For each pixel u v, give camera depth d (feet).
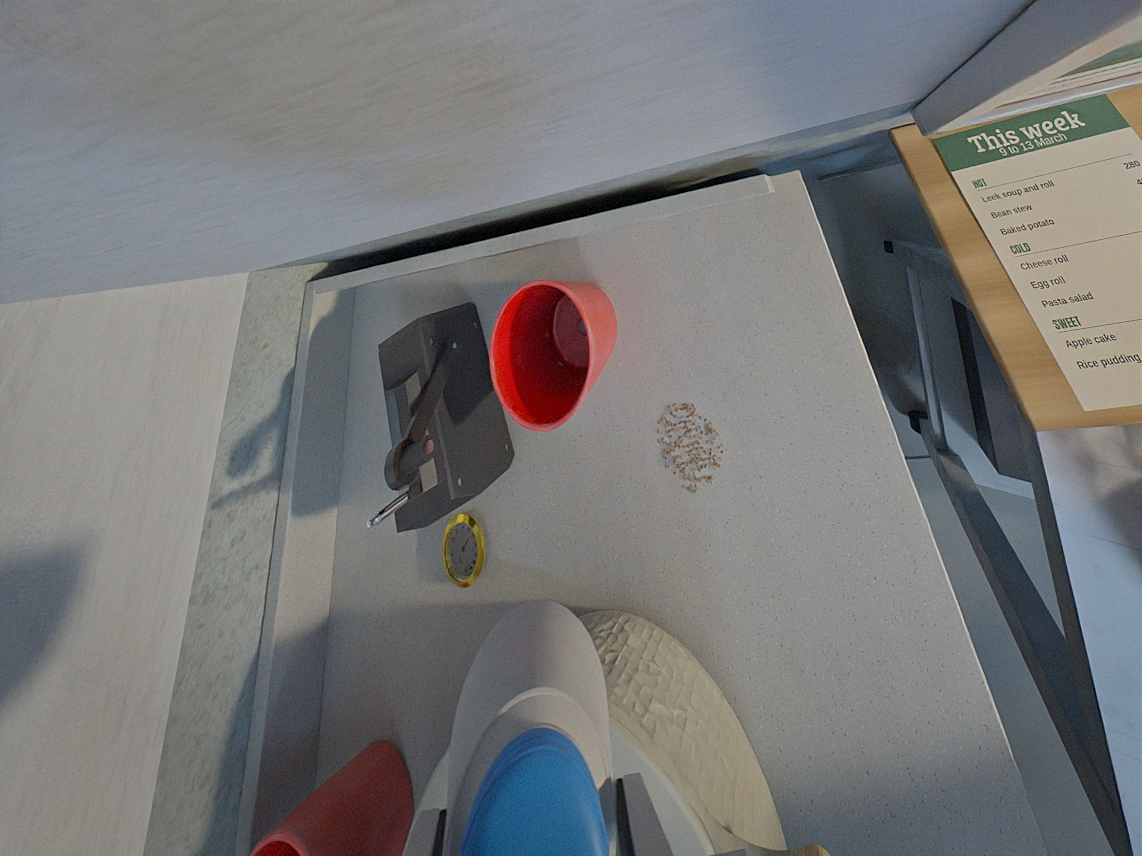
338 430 1.717
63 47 0.260
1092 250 1.217
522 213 1.693
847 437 1.194
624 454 1.367
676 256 1.521
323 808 1.137
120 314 1.349
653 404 1.387
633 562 1.264
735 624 1.143
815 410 1.239
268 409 1.595
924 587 1.049
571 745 0.404
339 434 1.715
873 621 1.059
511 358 1.375
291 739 1.333
